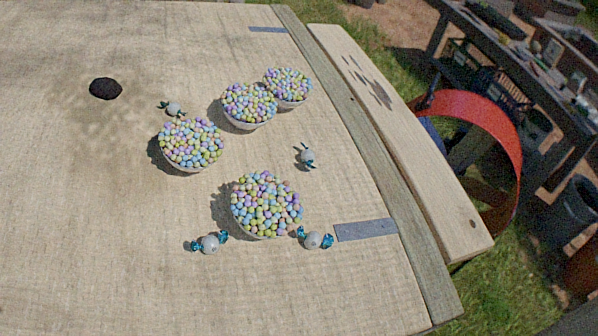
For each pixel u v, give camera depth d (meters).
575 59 1.414
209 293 0.388
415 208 0.437
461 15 1.758
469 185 0.887
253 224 0.404
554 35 1.621
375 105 0.713
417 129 0.633
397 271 0.362
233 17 1.017
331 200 0.484
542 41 1.811
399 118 0.669
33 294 0.393
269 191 0.436
